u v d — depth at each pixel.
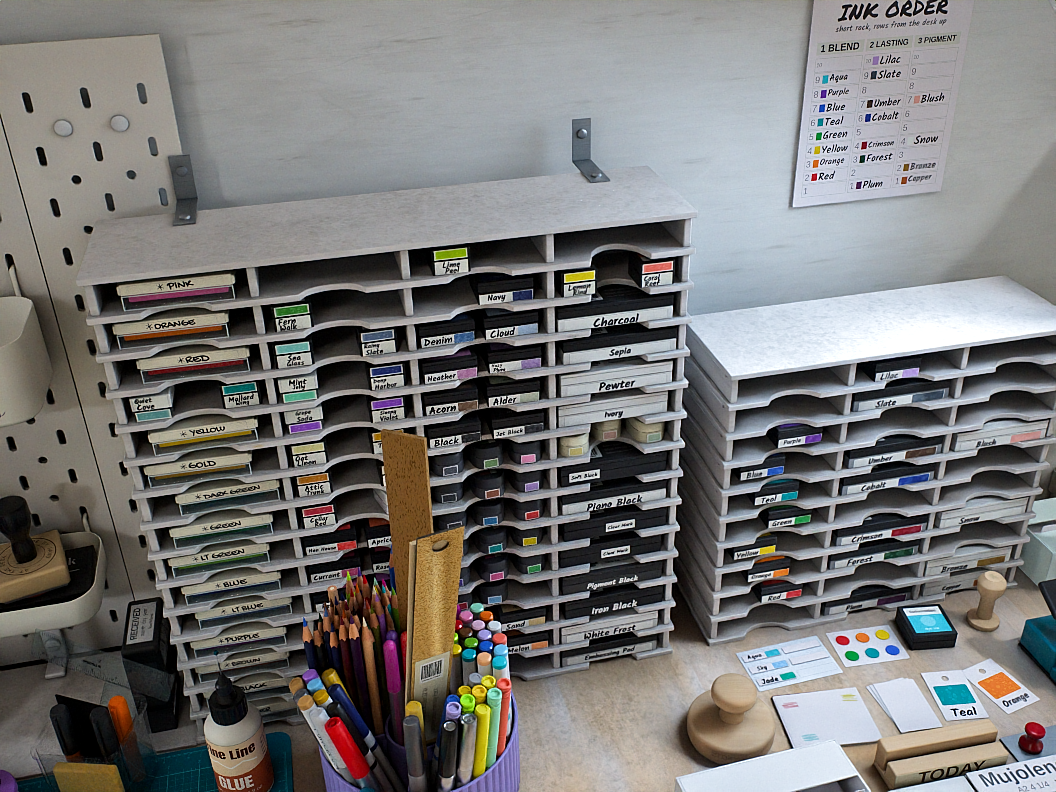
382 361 0.776
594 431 0.884
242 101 0.824
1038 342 0.953
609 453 0.883
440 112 0.864
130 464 0.770
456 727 0.725
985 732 0.866
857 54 0.919
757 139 0.941
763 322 0.938
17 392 0.774
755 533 0.956
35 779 0.884
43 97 0.768
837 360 0.873
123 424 0.758
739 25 0.886
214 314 0.736
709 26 0.881
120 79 0.774
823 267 1.022
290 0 0.797
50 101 0.770
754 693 0.876
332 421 0.810
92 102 0.777
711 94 0.910
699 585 1.015
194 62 0.803
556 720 0.928
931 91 0.953
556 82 0.874
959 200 1.021
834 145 0.957
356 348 0.789
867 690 0.949
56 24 0.769
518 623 0.937
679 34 0.878
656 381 0.844
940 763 0.850
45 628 0.875
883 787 0.858
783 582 0.993
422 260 0.784
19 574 0.869
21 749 0.912
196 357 0.749
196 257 0.724
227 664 0.889
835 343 0.899
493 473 0.865
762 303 1.026
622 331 0.822
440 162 0.884
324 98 0.837
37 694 0.968
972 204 1.026
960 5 0.919
